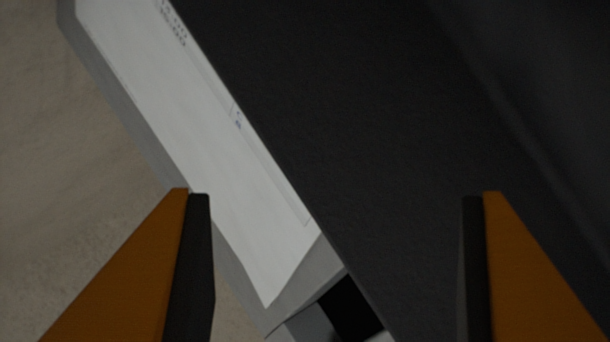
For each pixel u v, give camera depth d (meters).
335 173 0.429
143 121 1.000
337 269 0.787
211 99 0.807
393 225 0.429
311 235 0.785
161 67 0.864
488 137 0.436
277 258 0.880
